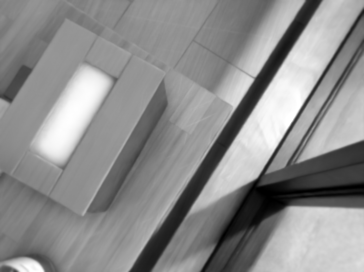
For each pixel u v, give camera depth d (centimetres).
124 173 59.8
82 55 50.8
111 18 179.4
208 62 176.4
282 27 179.1
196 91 66.2
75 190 48.2
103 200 55.1
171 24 179.1
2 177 63.9
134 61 50.7
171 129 65.2
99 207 55.0
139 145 59.6
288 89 143.3
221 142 171.0
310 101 138.4
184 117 65.5
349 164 59.3
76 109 51.0
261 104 142.4
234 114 172.9
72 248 62.3
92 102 51.1
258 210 132.7
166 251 134.5
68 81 50.3
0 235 62.5
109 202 60.4
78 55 50.8
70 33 51.2
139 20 179.4
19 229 62.7
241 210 133.7
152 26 179.0
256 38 178.2
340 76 139.8
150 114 55.3
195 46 177.5
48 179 48.4
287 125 141.3
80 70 51.8
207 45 177.7
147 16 179.7
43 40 67.4
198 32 178.7
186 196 167.5
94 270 61.8
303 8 180.5
